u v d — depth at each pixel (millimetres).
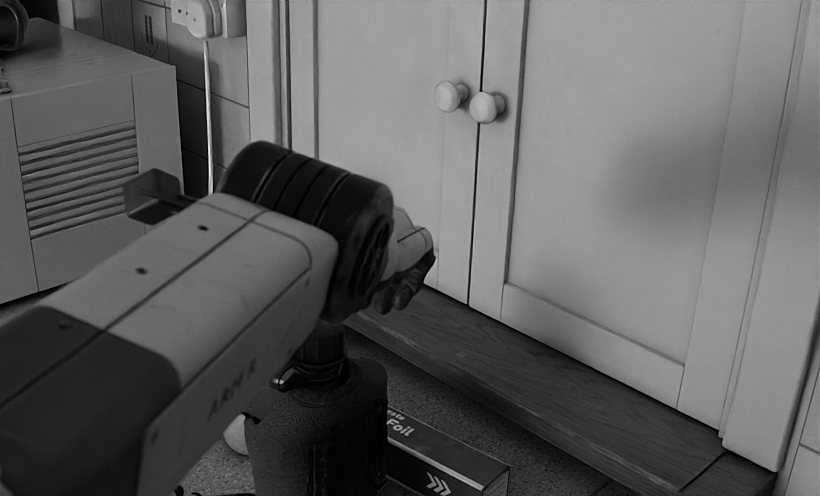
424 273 669
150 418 267
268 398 792
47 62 1298
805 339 784
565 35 915
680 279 896
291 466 777
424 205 1138
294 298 369
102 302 301
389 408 975
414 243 601
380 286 561
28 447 229
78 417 246
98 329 286
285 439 764
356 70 1159
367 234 433
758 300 808
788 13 734
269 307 344
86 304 297
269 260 358
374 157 1181
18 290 1230
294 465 778
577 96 925
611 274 957
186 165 1502
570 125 942
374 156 1181
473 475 879
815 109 722
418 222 1155
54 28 1502
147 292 314
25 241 1215
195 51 1387
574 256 987
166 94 1293
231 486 926
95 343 279
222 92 1363
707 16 797
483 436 1014
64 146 1210
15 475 219
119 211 1307
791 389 807
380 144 1166
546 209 997
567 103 937
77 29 1667
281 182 431
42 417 242
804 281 770
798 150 742
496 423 1037
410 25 1068
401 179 1155
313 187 431
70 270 1277
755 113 782
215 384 310
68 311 290
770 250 787
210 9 1243
